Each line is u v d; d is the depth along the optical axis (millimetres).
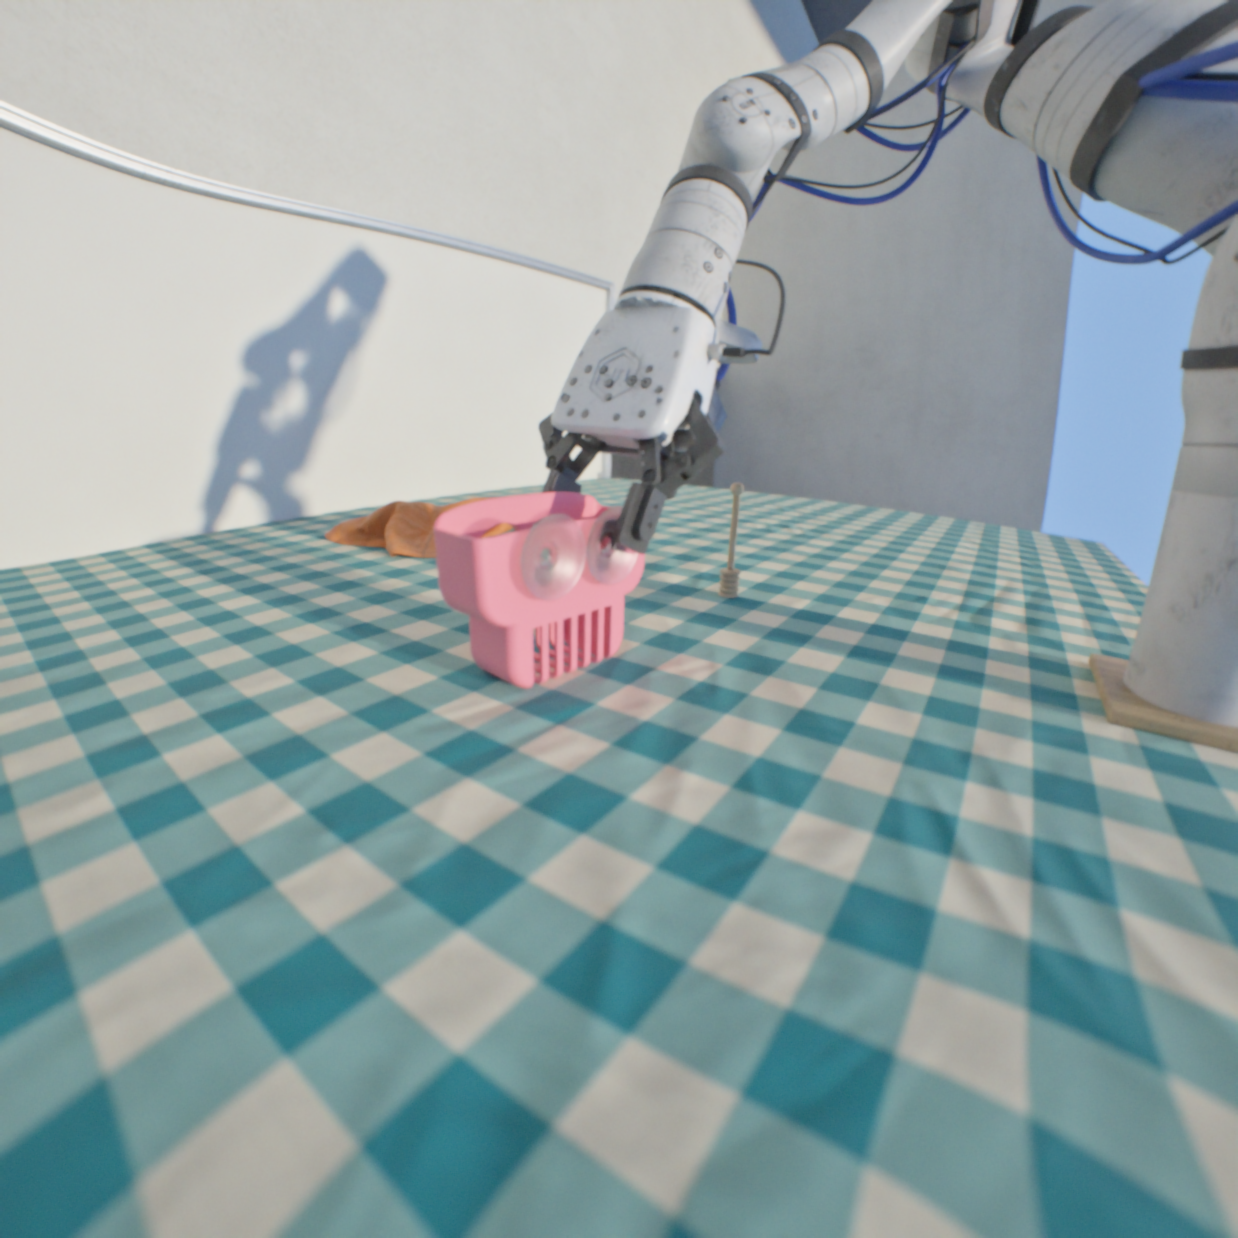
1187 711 317
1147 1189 112
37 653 387
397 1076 134
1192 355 298
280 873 205
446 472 1302
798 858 229
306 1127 119
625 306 406
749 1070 141
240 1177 109
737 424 2507
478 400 1333
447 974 170
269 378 922
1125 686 364
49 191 616
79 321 665
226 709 327
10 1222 104
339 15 897
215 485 886
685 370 371
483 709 349
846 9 2605
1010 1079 133
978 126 1695
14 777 240
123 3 686
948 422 2038
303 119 895
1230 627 295
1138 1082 131
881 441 2196
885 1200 109
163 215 713
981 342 1897
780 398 2376
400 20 988
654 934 191
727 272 402
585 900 207
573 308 1525
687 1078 139
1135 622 548
